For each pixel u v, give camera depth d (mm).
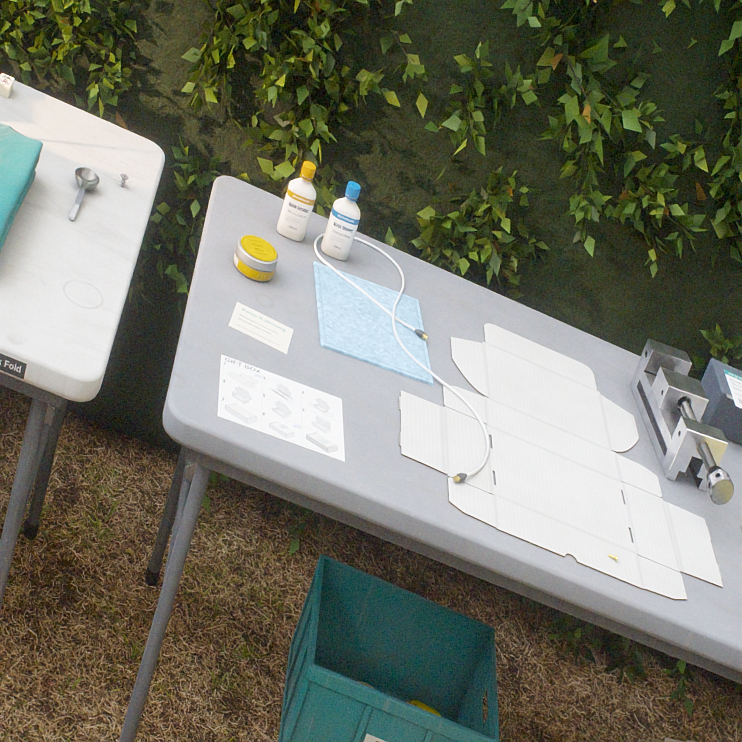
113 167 2595
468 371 2565
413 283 2738
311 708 2734
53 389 2097
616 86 2971
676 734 3394
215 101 2917
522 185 2989
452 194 3080
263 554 3265
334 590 2975
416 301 2679
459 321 2700
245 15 2848
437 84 2985
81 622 2878
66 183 2485
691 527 2478
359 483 2178
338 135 3030
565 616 3353
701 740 3416
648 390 2708
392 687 3064
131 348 3230
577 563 2259
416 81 2983
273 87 2850
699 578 2369
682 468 2571
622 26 2935
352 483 2171
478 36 2944
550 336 2809
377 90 2888
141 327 3209
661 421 2634
